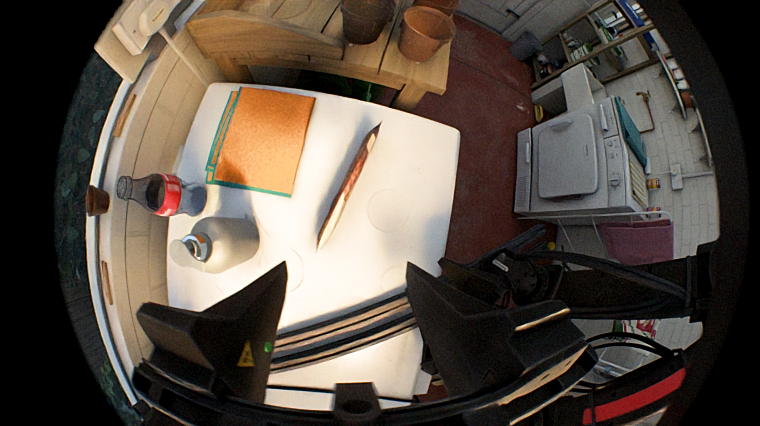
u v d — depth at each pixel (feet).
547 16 3.668
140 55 0.282
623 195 2.240
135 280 0.578
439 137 1.219
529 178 4.360
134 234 0.602
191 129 0.816
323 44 0.902
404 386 1.104
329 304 1.019
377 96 3.091
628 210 2.322
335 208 0.860
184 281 0.779
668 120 1.945
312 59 1.026
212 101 0.851
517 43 4.791
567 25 3.502
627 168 2.181
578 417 0.303
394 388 1.086
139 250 0.647
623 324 2.052
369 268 1.084
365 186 1.095
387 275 1.108
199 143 0.835
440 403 0.165
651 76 2.085
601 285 0.541
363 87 2.756
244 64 1.120
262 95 0.923
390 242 1.119
